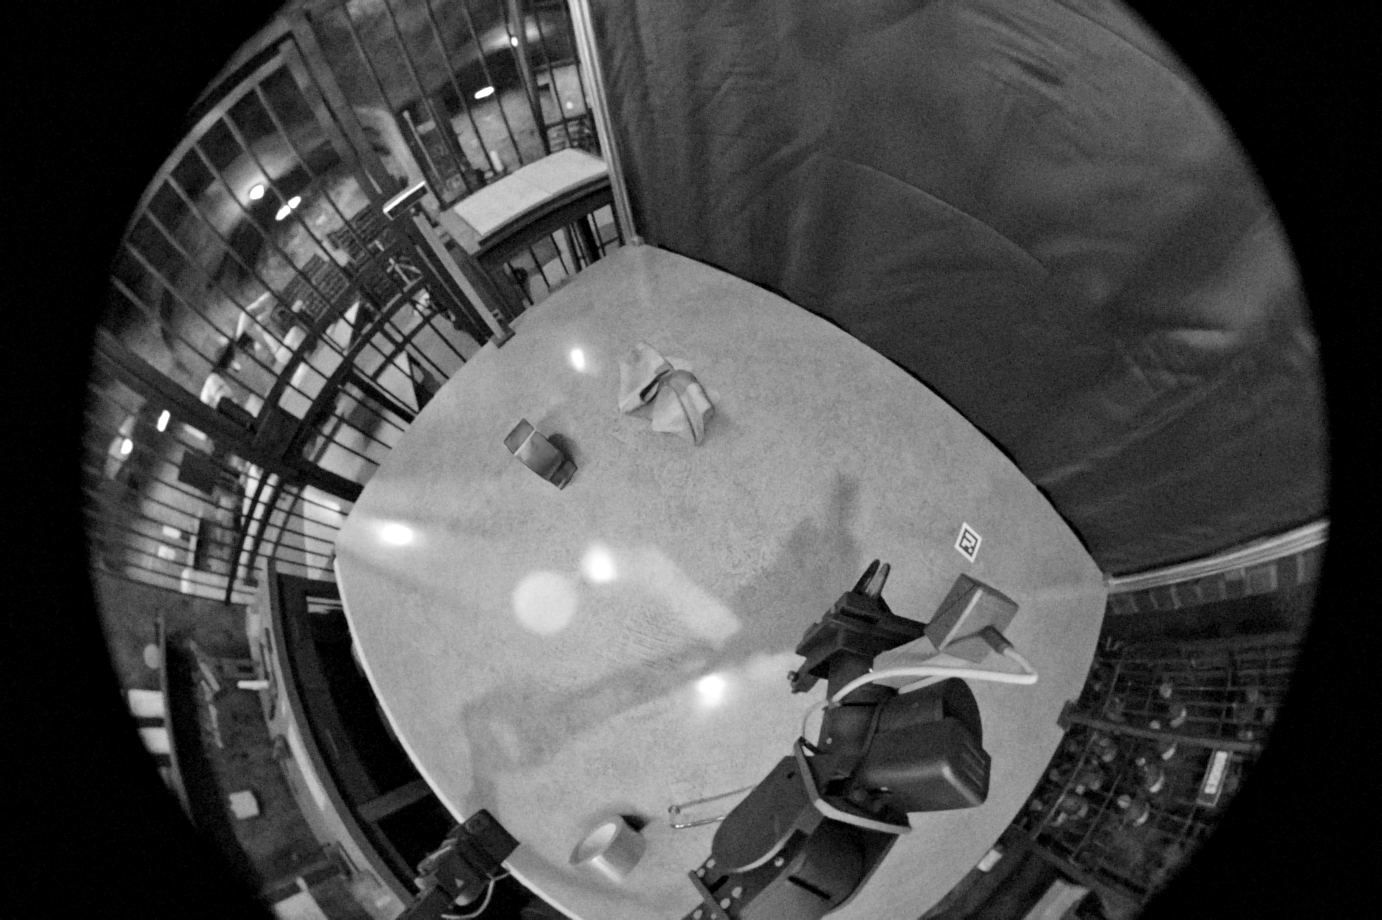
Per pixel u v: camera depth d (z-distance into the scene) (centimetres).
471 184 160.2
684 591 38.2
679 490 43.7
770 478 43.7
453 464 47.6
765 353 53.0
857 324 51.8
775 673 33.3
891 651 15.4
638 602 37.8
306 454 151.3
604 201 63.1
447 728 27.9
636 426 48.2
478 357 58.9
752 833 7.6
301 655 31.6
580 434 48.2
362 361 203.0
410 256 55.4
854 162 27.3
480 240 45.1
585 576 39.3
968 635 10.4
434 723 27.9
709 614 36.9
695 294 60.8
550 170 51.9
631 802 25.4
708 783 26.9
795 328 55.4
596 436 47.9
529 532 42.0
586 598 38.1
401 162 129.8
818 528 40.5
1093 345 17.9
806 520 41.1
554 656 34.7
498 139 277.0
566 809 24.0
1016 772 17.7
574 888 15.3
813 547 39.5
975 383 40.5
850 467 43.7
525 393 52.7
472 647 34.6
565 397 51.5
